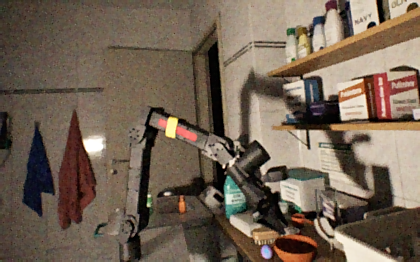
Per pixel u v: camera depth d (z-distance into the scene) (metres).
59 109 2.281
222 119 5.387
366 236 0.495
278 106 1.332
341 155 1.067
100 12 2.487
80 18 2.428
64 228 2.103
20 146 2.164
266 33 1.363
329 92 1.122
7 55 2.215
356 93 0.850
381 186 0.901
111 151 2.205
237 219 0.994
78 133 2.256
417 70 0.772
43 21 2.334
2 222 2.068
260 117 1.295
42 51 2.303
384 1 0.755
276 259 0.757
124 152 2.245
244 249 0.830
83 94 2.352
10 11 2.267
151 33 2.608
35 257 2.104
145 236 0.906
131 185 0.743
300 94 1.115
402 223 0.527
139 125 0.732
